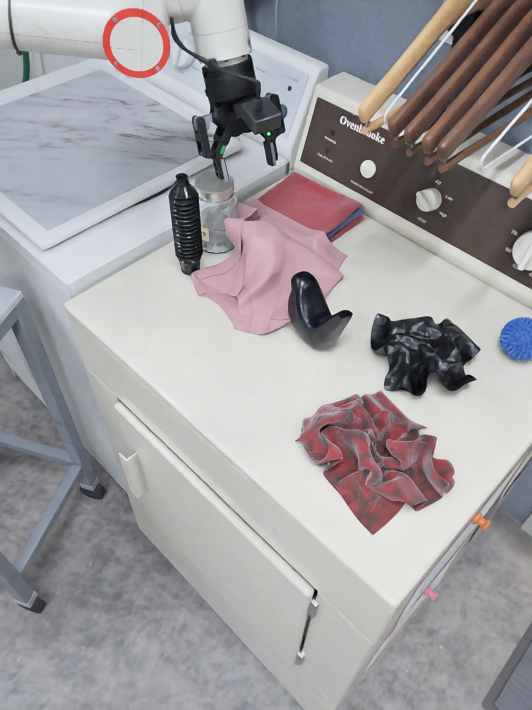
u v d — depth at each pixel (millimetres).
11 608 1543
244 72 839
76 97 1374
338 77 1155
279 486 778
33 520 1698
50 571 1607
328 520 749
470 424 848
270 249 975
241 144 1274
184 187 904
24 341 1204
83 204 1115
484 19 750
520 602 1587
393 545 730
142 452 1091
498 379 902
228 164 1255
